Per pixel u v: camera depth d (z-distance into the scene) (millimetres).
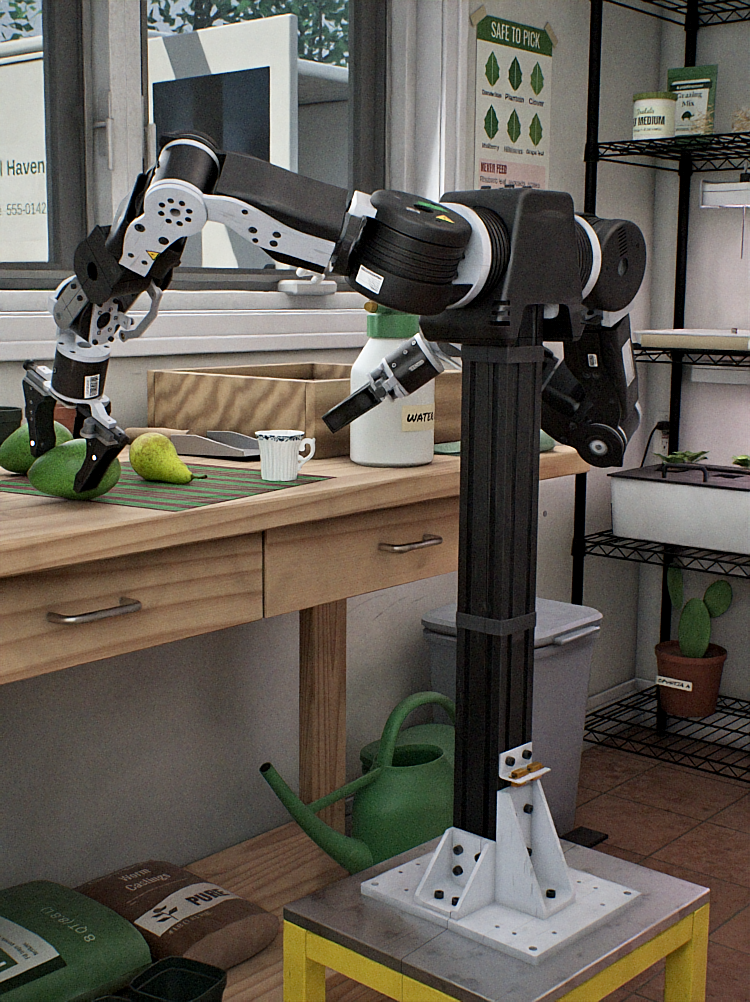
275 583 1660
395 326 1820
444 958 1363
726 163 3262
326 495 1623
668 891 1520
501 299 1328
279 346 2406
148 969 1705
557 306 1405
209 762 2409
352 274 1276
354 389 1845
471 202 1367
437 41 2691
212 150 1258
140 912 1913
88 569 1438
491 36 2808
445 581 2892
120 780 2254
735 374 3062
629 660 3550
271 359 2420
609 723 3473
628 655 3543
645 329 3429
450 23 2687
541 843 1486
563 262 1389
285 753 2560
